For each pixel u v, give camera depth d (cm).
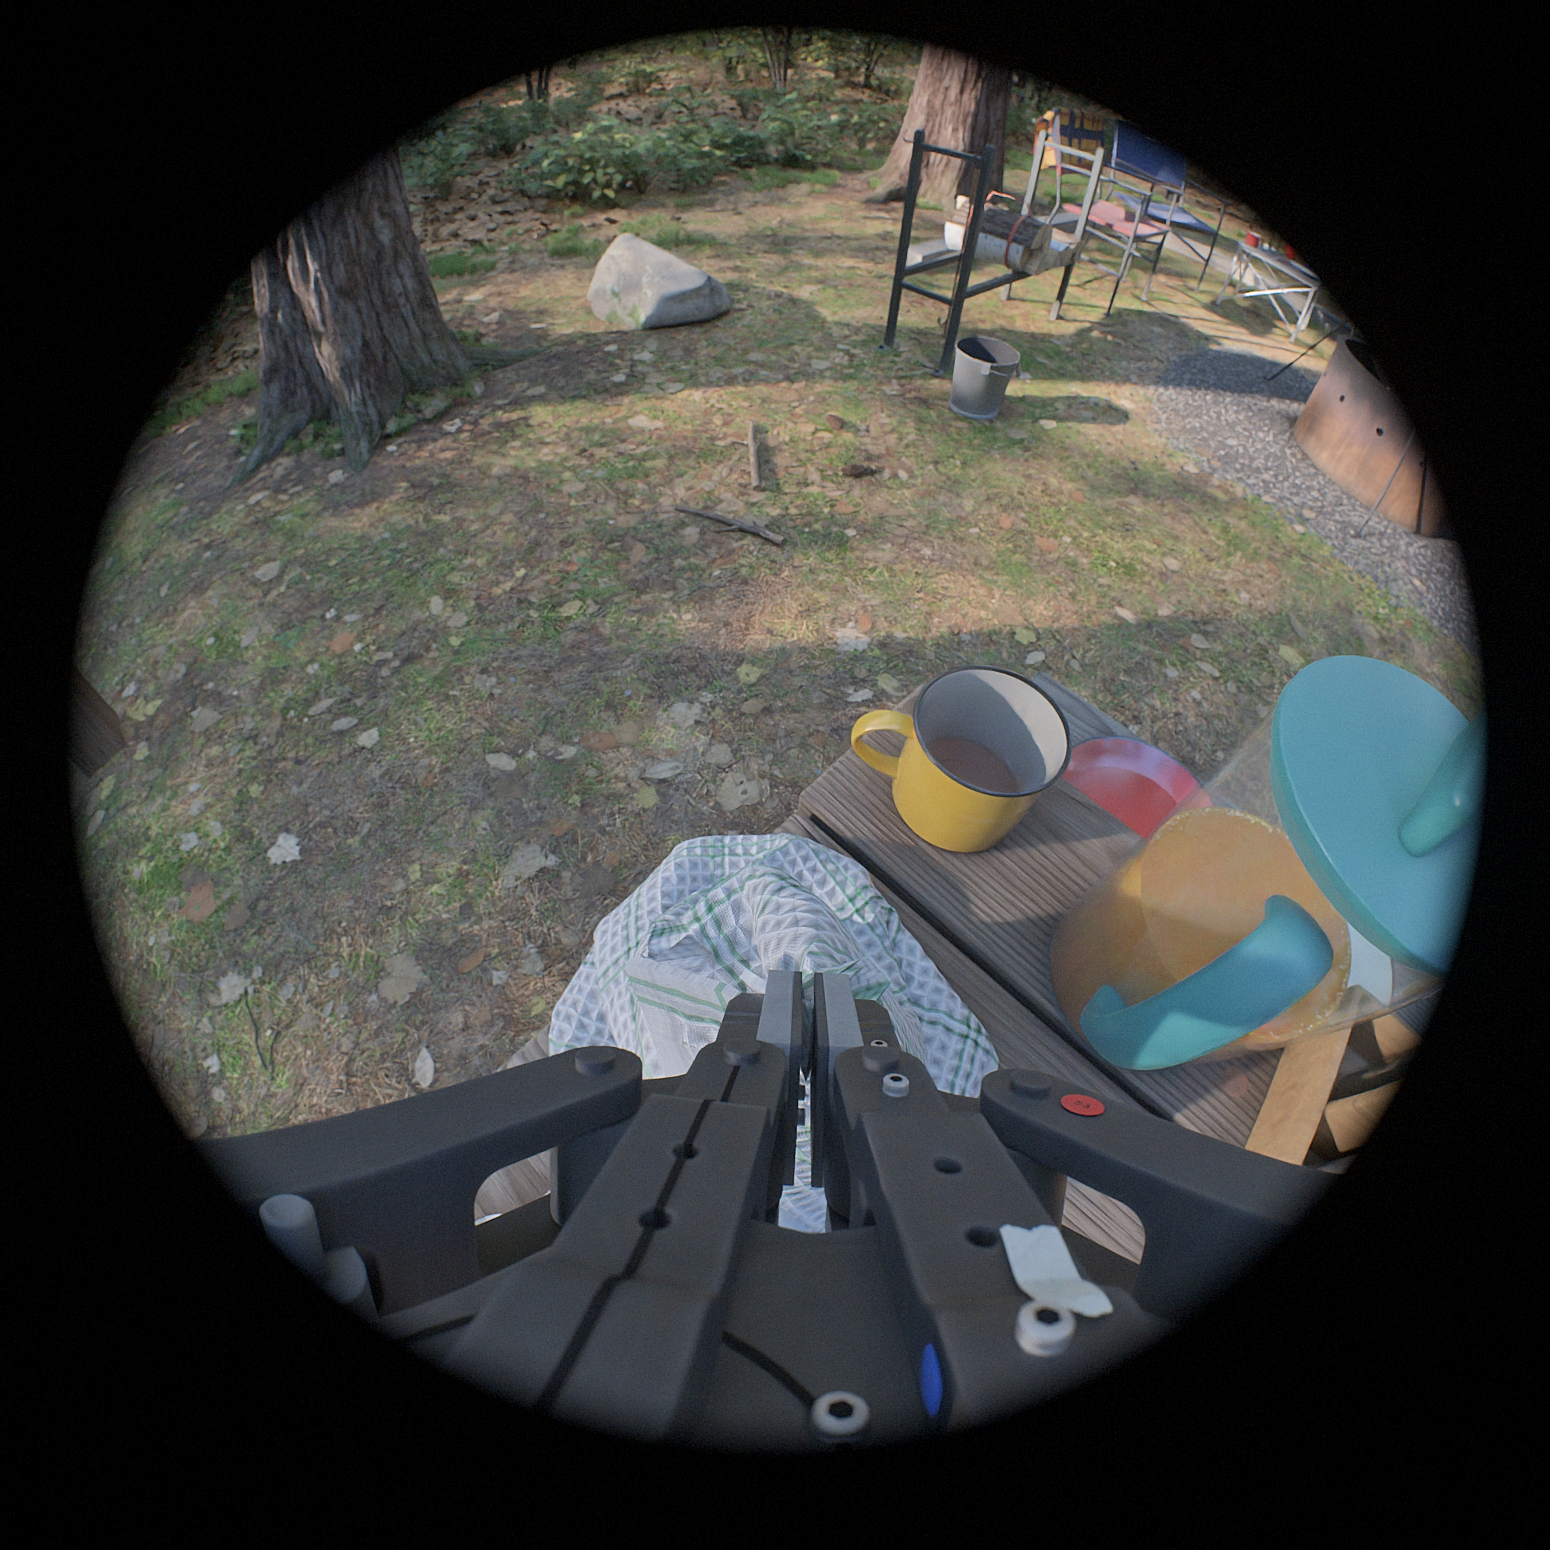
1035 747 37.0
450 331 207.5
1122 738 77.9
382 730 130.5
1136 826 73.1
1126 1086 31.4
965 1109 7.7
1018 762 39.2
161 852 111.5
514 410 207.2
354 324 177.7
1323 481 207.5
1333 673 18.9
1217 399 238.6
